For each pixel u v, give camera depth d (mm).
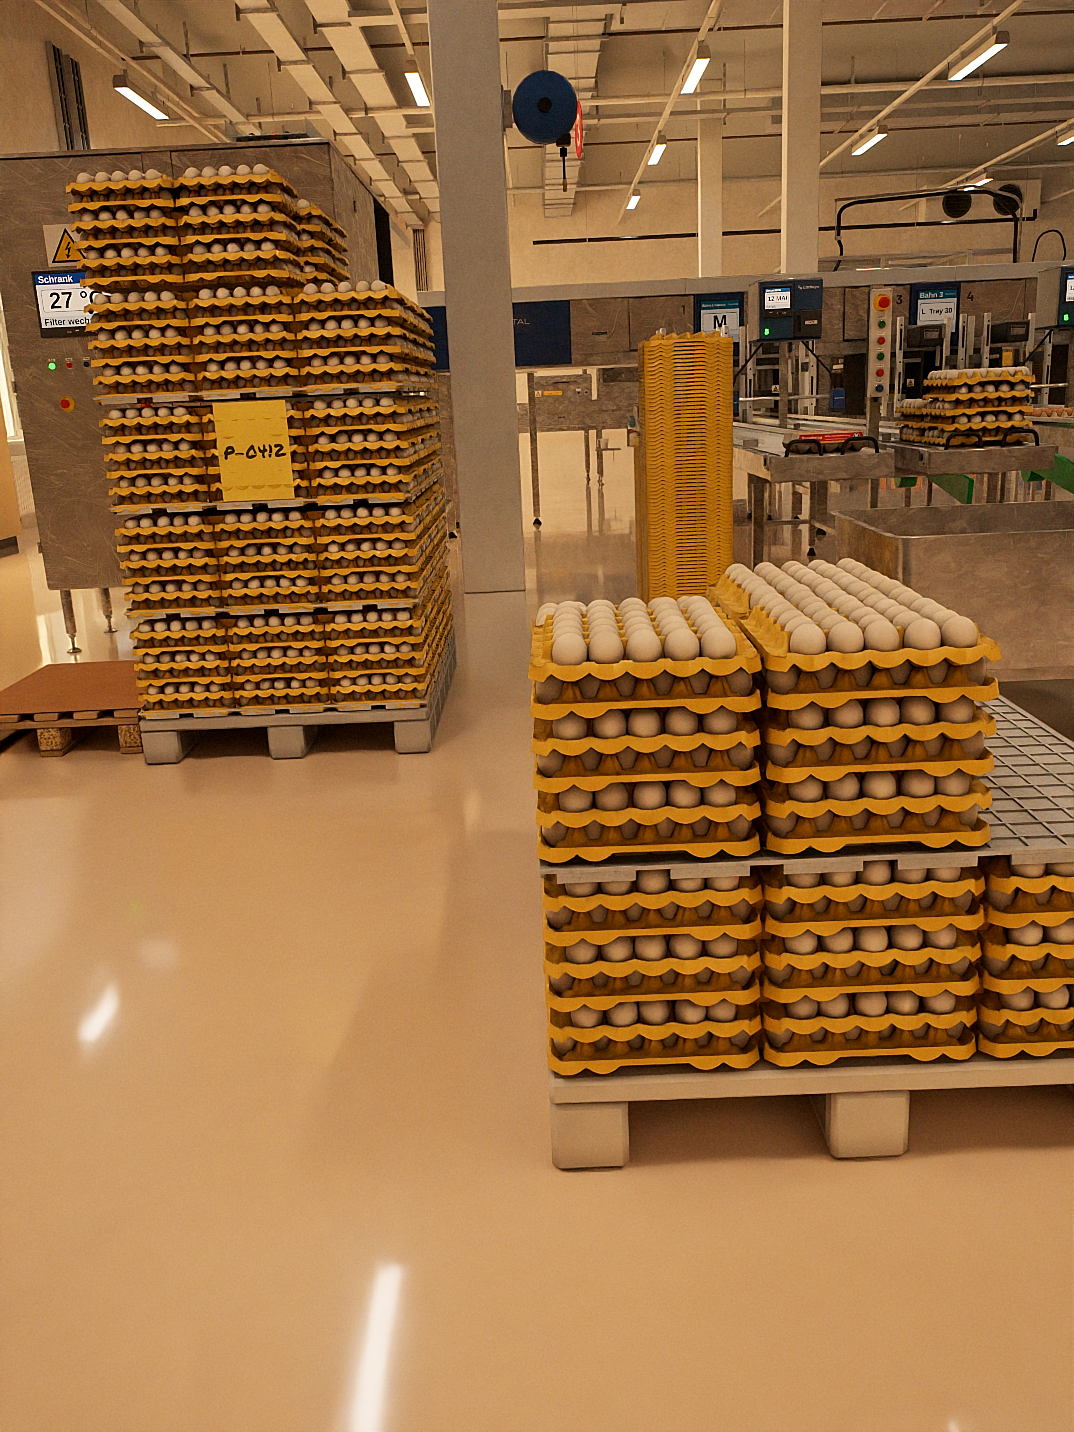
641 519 4301
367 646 3580
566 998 1577
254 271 3250
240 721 3597
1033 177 26761
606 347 8015
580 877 1527
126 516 5210
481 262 6094
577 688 1487
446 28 5801
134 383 3382
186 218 3212
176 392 3338
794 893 1532
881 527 3679
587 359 8046
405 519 3434
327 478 3409
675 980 1603
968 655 1449
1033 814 1638
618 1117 1621
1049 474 5092
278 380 3354
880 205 26920
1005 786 1754
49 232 4891
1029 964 1588
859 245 27152
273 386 3363
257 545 3493
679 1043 1620
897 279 7875
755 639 1564
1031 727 2041
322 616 3567
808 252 12387
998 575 3029
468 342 6202
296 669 3577
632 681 1493
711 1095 1612
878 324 4204
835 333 7991
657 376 3854
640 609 1642
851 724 1483
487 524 6461
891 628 1455
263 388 3335
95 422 5100
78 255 4916
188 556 3475
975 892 1531
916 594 1646
